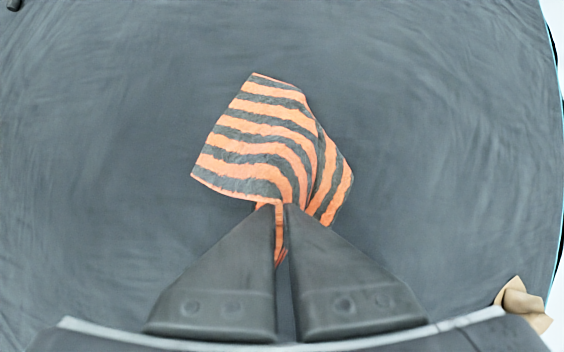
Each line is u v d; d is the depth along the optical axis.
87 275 0.213
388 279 0.058
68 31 0.259
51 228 0.219
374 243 0.226
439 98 0.253
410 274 0.221
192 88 0.247
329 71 0.254
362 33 0.263
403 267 0.223
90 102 0.243
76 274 0.213
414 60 0.260
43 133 0.236
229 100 0.246
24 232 0.217
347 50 0.259
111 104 0.243
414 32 0.267
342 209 0.231
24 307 0.200
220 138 0.211
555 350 0.170
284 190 0.125
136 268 0.217
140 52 0.254
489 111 0.253
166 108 0.244
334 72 0.254
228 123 0.219
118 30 0.259
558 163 0.245
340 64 0.255
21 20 0.264
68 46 0.255
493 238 0.228
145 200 0.228
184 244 0.223
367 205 0.232
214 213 0.228
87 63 0.251
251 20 0.262
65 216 0.222
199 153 0.237
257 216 0.103
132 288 0.213
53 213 0.222
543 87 0.265
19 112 0.240
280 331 0.211
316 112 0.246
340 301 0.052
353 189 0.234
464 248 0.226
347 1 0.271
